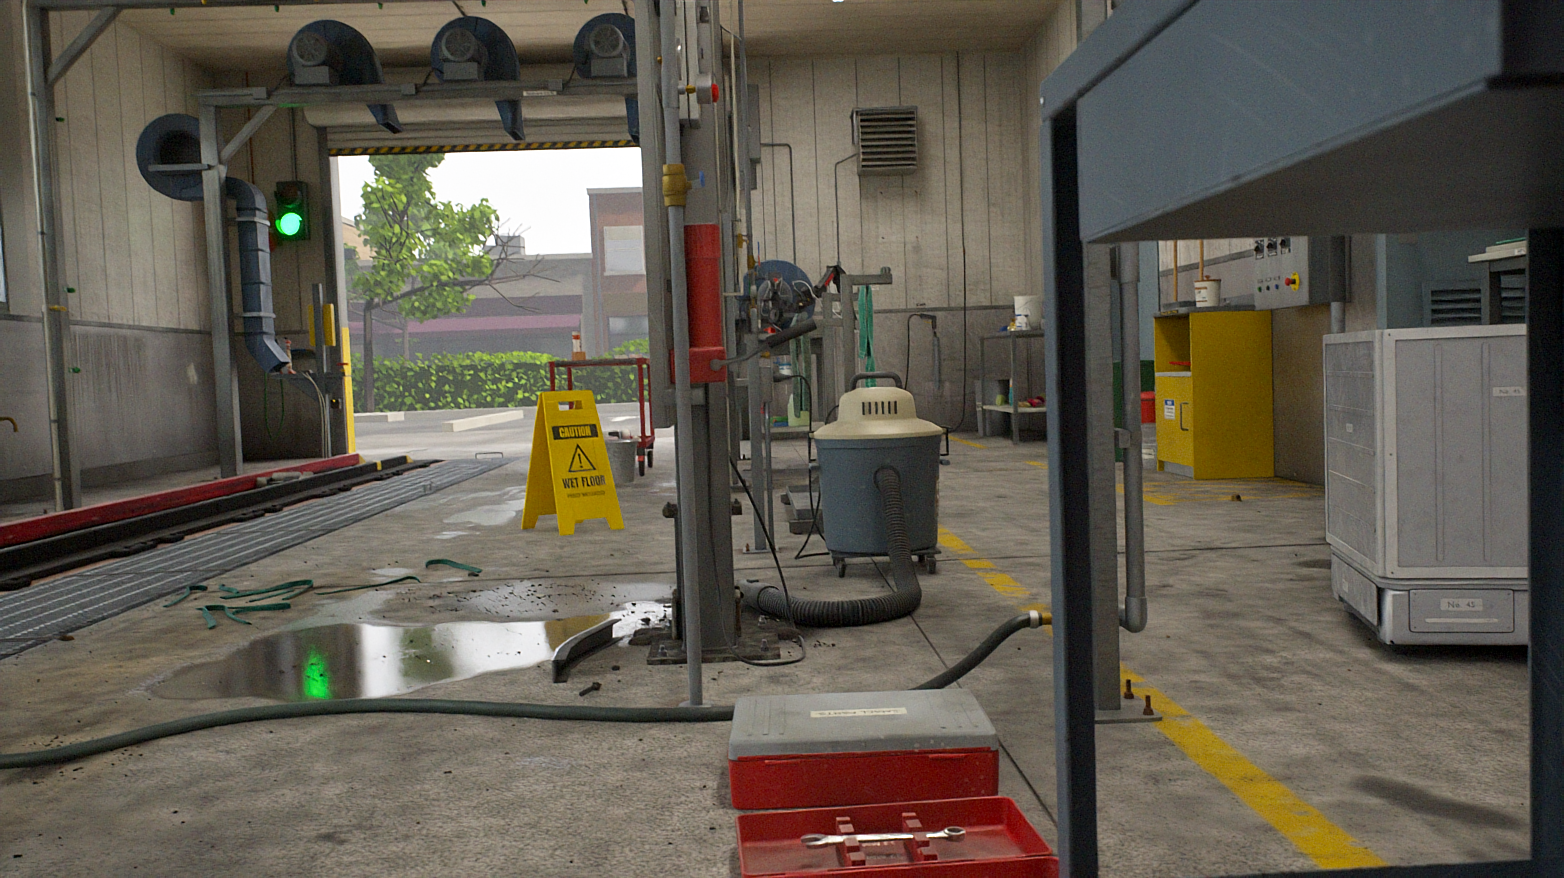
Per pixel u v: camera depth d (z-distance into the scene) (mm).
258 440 12123
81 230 9407
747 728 1933
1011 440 10696
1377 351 2567
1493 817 1741
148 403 10358
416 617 3547
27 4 6929
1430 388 2542
